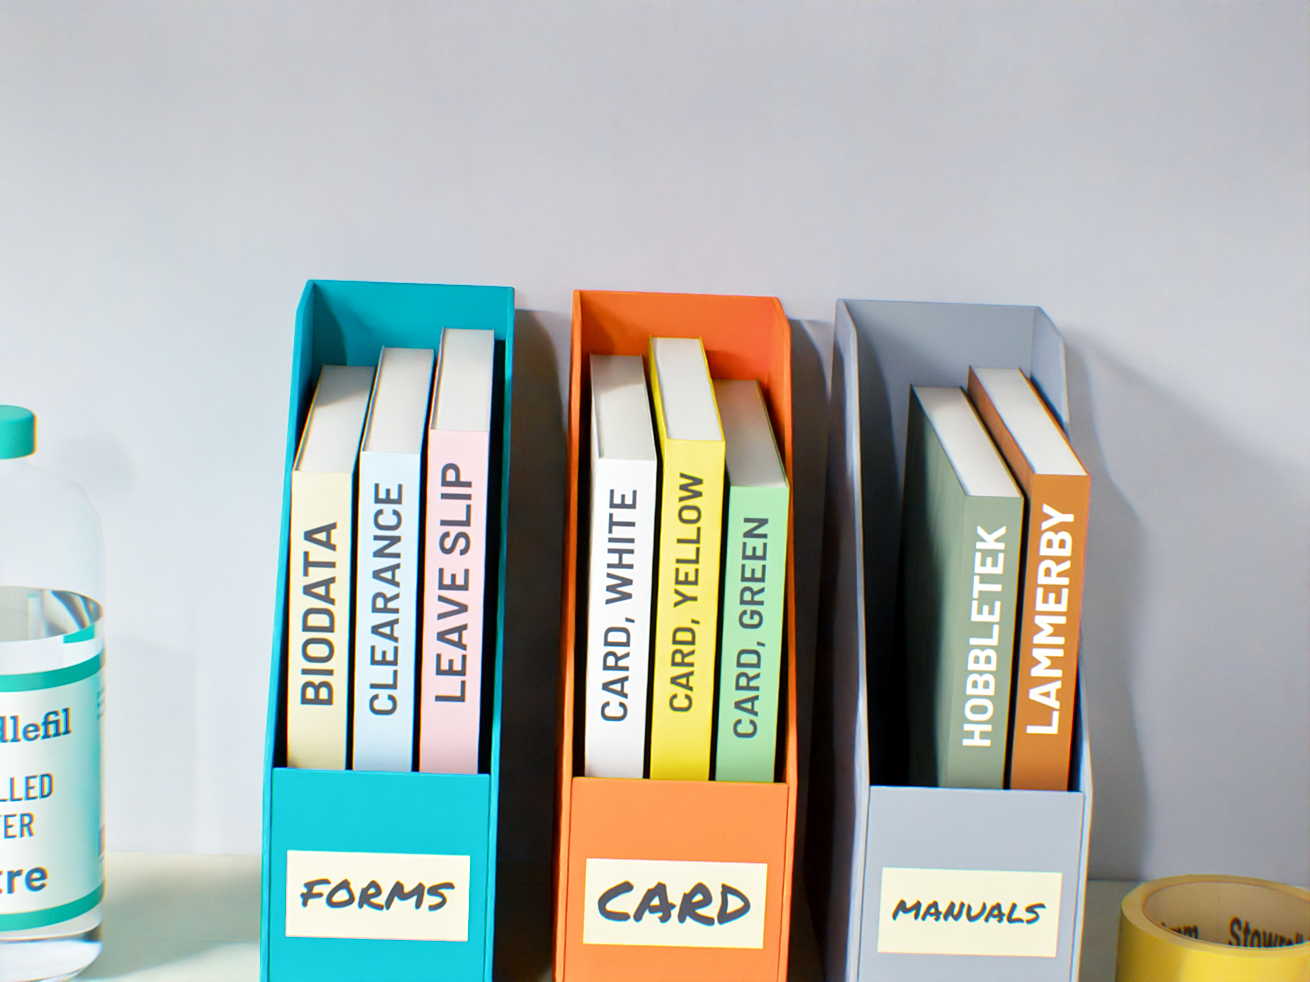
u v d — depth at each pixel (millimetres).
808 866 1546
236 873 1549
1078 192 1513
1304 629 1567
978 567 1321
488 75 1491
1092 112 1504
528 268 1513
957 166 1508
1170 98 1504
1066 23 1494
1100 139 1508
